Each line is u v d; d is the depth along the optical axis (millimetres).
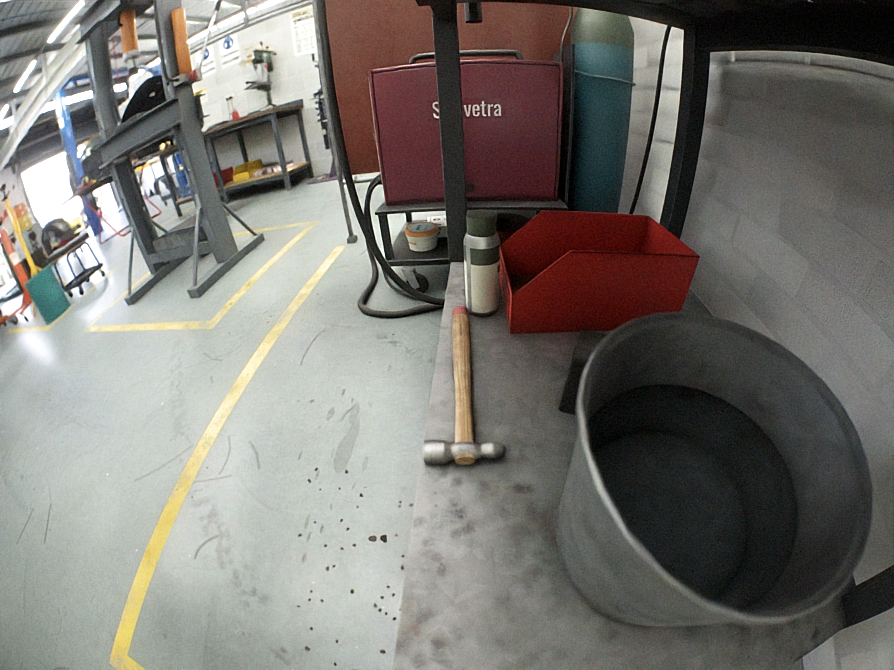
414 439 670
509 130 811
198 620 342
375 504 558
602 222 662
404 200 971
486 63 698
